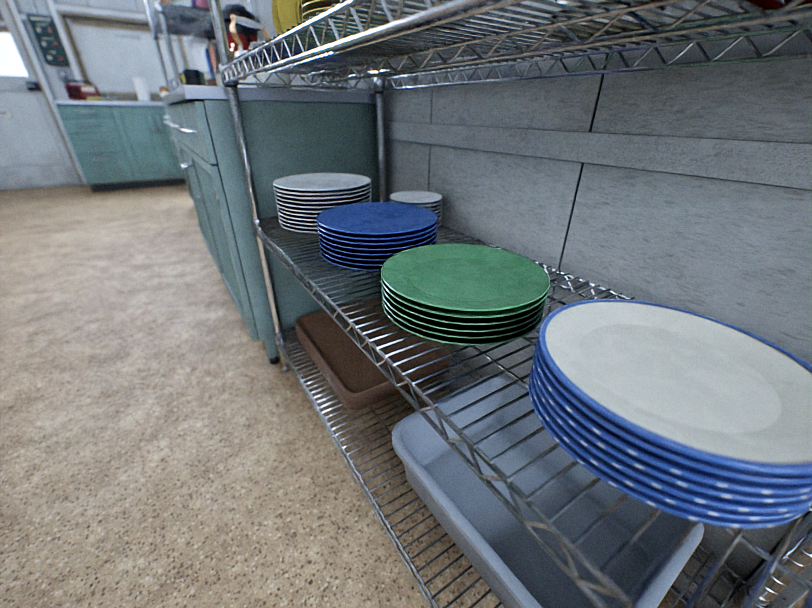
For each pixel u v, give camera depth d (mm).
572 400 298
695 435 262
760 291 492
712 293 538
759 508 247
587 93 614
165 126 4113
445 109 910
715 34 463
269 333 1242
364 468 945
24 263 2169
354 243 648
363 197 900
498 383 828
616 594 239
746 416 284
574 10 352
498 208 847
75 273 2045
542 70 670
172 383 1231
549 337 366
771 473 229
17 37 3706
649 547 616
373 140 1165
